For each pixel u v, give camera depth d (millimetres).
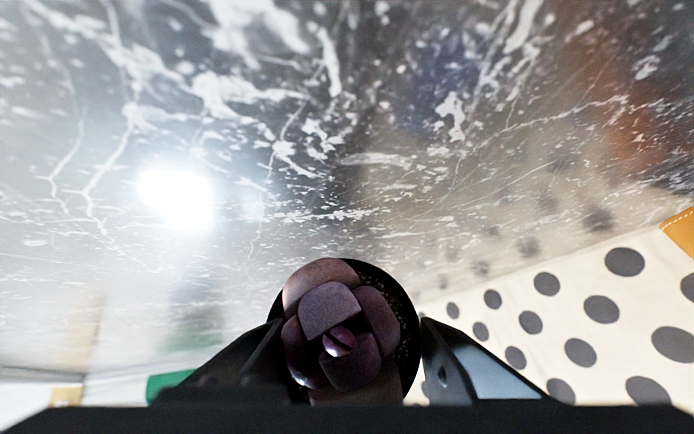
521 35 64
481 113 85
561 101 86
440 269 264
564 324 296
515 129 94
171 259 144
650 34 70
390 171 105
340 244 164
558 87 80
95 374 629
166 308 229
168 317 258
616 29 67
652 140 116
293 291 106
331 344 81
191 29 52
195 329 338
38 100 59
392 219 144
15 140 67
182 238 125
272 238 141
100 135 70
